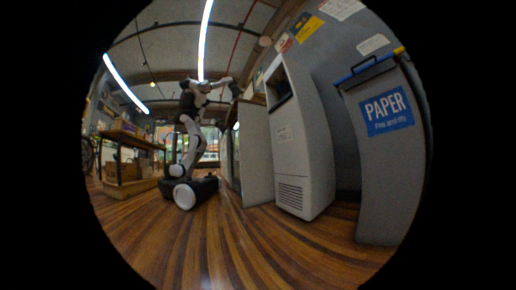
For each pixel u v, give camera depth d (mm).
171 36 1088
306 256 165
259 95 1422
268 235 324
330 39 402
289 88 663
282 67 587
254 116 812
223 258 184
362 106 174
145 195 515
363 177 181
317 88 670
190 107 892
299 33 668
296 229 334
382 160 126
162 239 170
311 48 612
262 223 426
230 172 1237
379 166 133
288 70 500
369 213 125
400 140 73
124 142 521
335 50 414
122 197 232
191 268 100
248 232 353
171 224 302
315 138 455
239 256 203
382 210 88
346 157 491
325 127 540
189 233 283
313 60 638
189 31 1230
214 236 304
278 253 210
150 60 1415
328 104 602
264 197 711
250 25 1519
